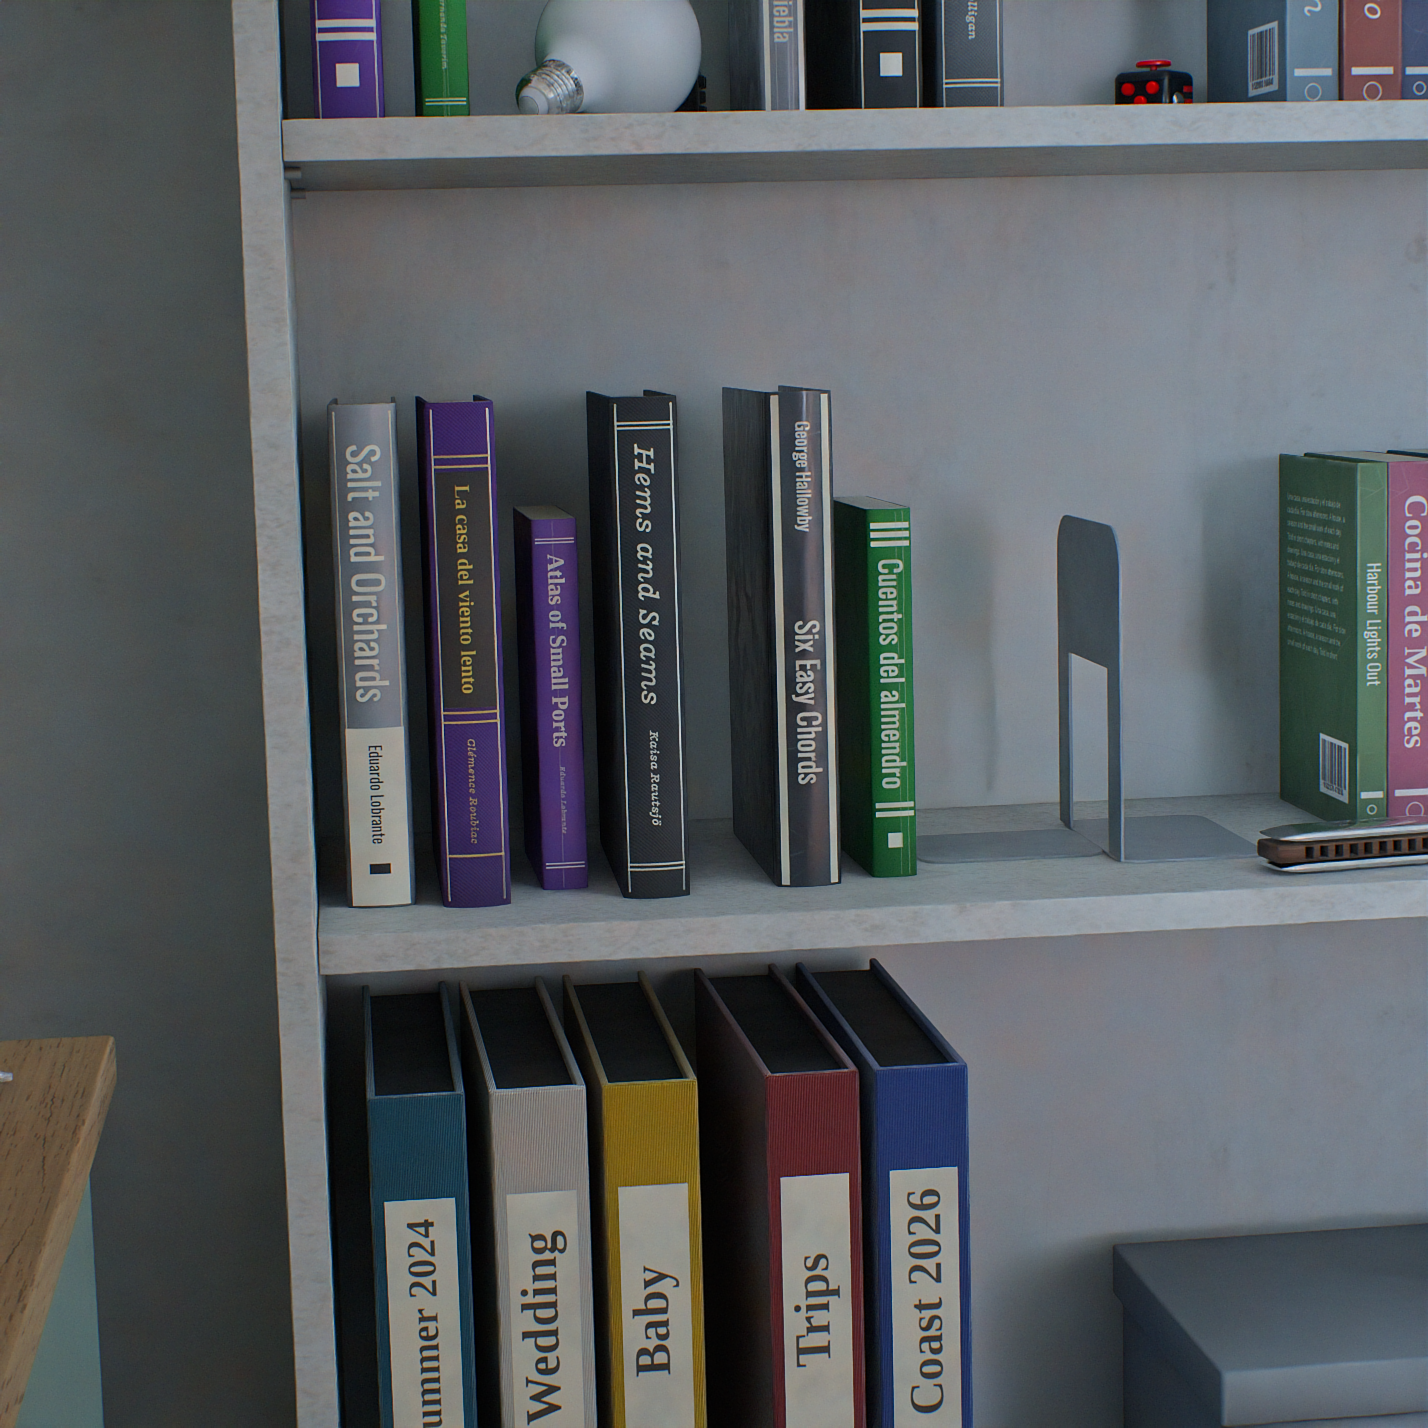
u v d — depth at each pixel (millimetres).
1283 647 1609
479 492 1357
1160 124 1326
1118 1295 1634
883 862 1426
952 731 1626
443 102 1356
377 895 1383
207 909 1607
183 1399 1639
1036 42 1585
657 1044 1461
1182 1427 1531
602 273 1571
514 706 1594
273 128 1266
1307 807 1579
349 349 1559
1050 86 1588
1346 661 1508
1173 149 1368
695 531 1594
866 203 1584
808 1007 1510
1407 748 1503
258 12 1259
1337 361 1627
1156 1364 1577
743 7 1431
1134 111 1324
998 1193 1662
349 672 1371
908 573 1412
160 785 1595
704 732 1609
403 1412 1372
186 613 1586
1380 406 1633
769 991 1571
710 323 1581
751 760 1480
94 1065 1097
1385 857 1416
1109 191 1600
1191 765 1645
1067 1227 1670
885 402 1599
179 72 1550
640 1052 1445
